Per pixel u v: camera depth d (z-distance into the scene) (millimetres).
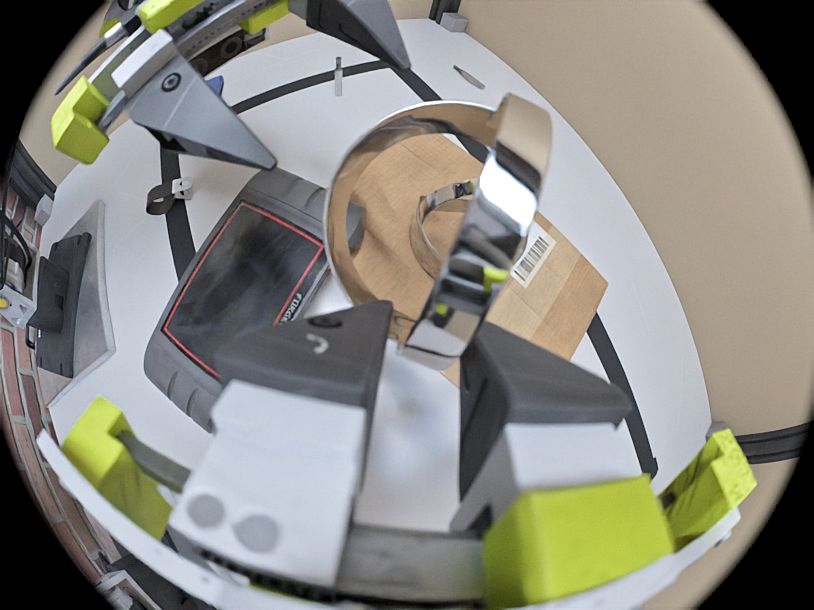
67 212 234
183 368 197
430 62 385
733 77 85
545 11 274
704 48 99
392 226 291
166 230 259
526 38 346
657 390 296
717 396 288
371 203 295
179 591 124
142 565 113
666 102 217
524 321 286
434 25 436
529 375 54
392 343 266
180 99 60
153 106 56
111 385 205
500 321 282
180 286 213
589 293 307
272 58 351
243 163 82
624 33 197
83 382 194
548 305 295
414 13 421
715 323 279
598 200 355
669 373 305
